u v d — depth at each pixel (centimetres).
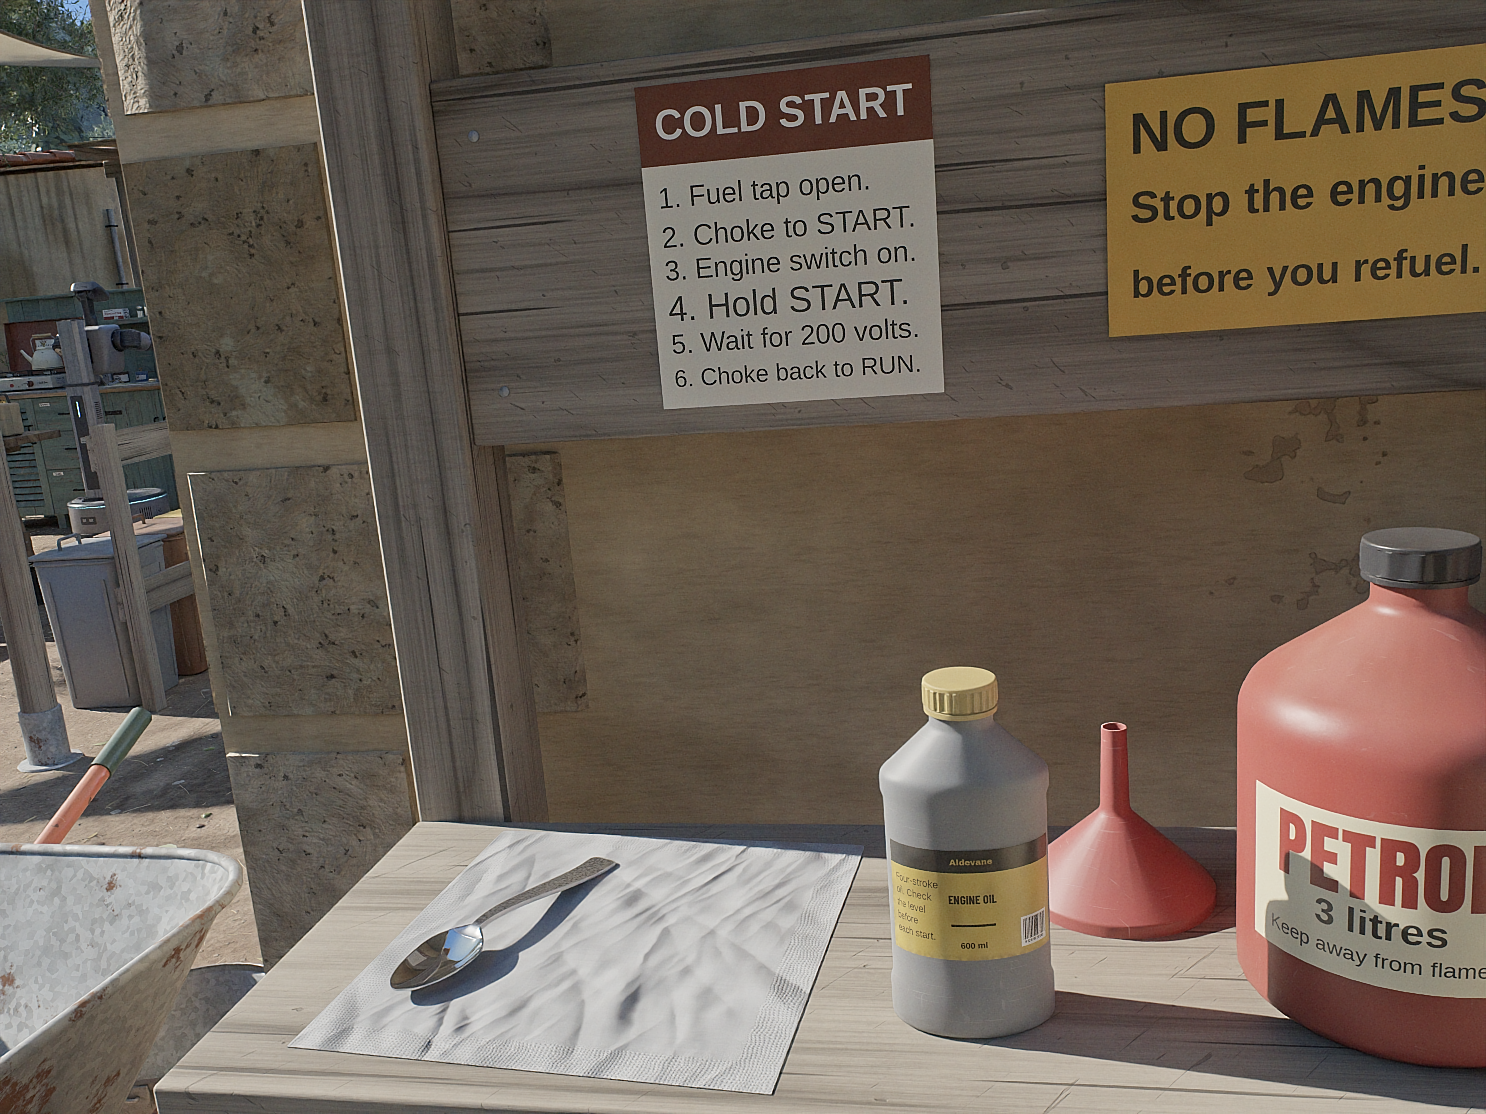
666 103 86.4
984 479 101.2
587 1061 67.9
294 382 109.4
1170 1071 63.4
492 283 91.8
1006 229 84.4
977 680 65.0
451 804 100.6
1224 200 81.4
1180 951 74.0
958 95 83.1
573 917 83.6
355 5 87.5
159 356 111.2
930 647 105.2
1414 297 80.6
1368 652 62.4
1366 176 79.5
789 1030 69.2
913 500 102.6
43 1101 117.9
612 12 98.2
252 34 103.1
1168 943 74.9
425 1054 69.8
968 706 64.0
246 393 110.5
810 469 103.6
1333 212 80.4
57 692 436.8
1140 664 102.4
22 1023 145.2
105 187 1301.6
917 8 94.1
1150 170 81.8
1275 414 96.1
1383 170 79.3
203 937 136.8
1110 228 83.0
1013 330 85.8
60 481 786.0
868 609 105.4
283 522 112.6
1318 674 63.4
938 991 67.0
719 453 104.7
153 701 404.3
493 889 88.5
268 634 115.4
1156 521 99.6
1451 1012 60.3
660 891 86.2
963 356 86.8
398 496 95.4
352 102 89.1
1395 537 64.2
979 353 86.6
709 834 94.6
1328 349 82.4
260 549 113.6
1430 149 78.5
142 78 105.7
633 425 92.3
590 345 91.5
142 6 104.3
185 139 106.8
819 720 108.5
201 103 105.2
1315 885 62.6
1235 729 102.1
